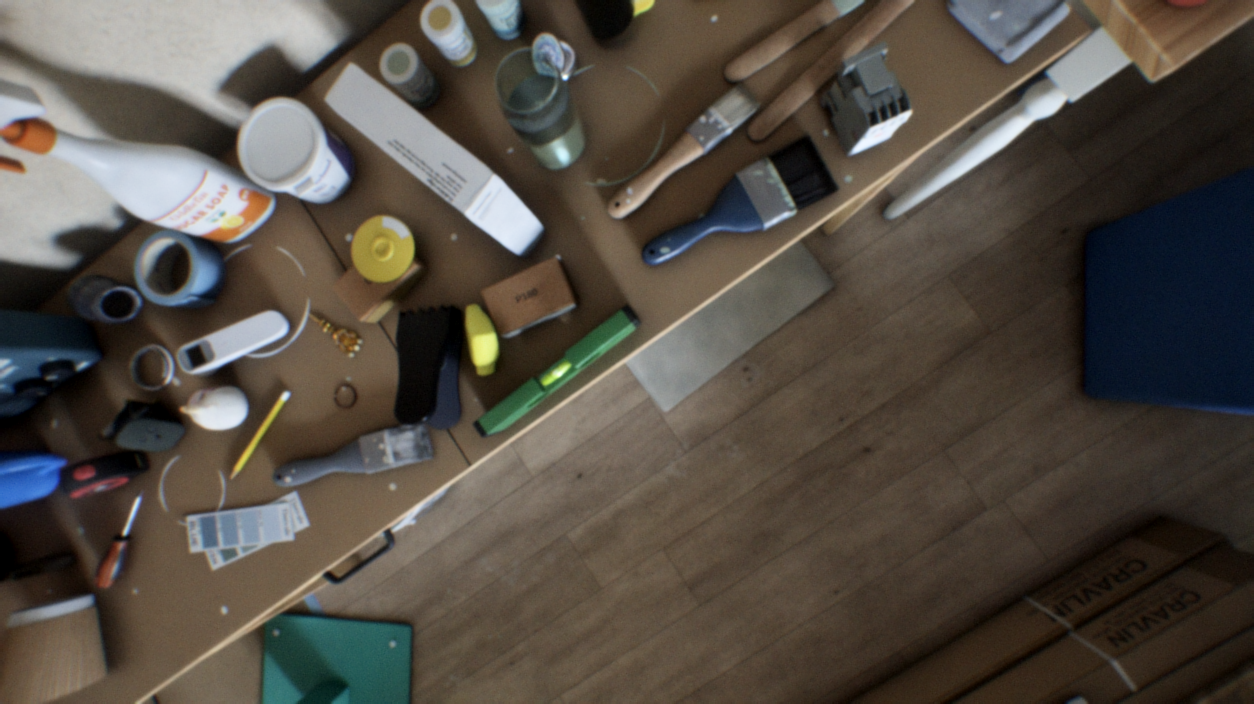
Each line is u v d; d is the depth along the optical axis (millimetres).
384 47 619
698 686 1293
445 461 596
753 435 1289
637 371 1325
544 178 588
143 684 642
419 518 1401
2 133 404
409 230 579
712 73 566
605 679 1324
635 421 1329
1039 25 507
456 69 606
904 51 540
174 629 638
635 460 1327
